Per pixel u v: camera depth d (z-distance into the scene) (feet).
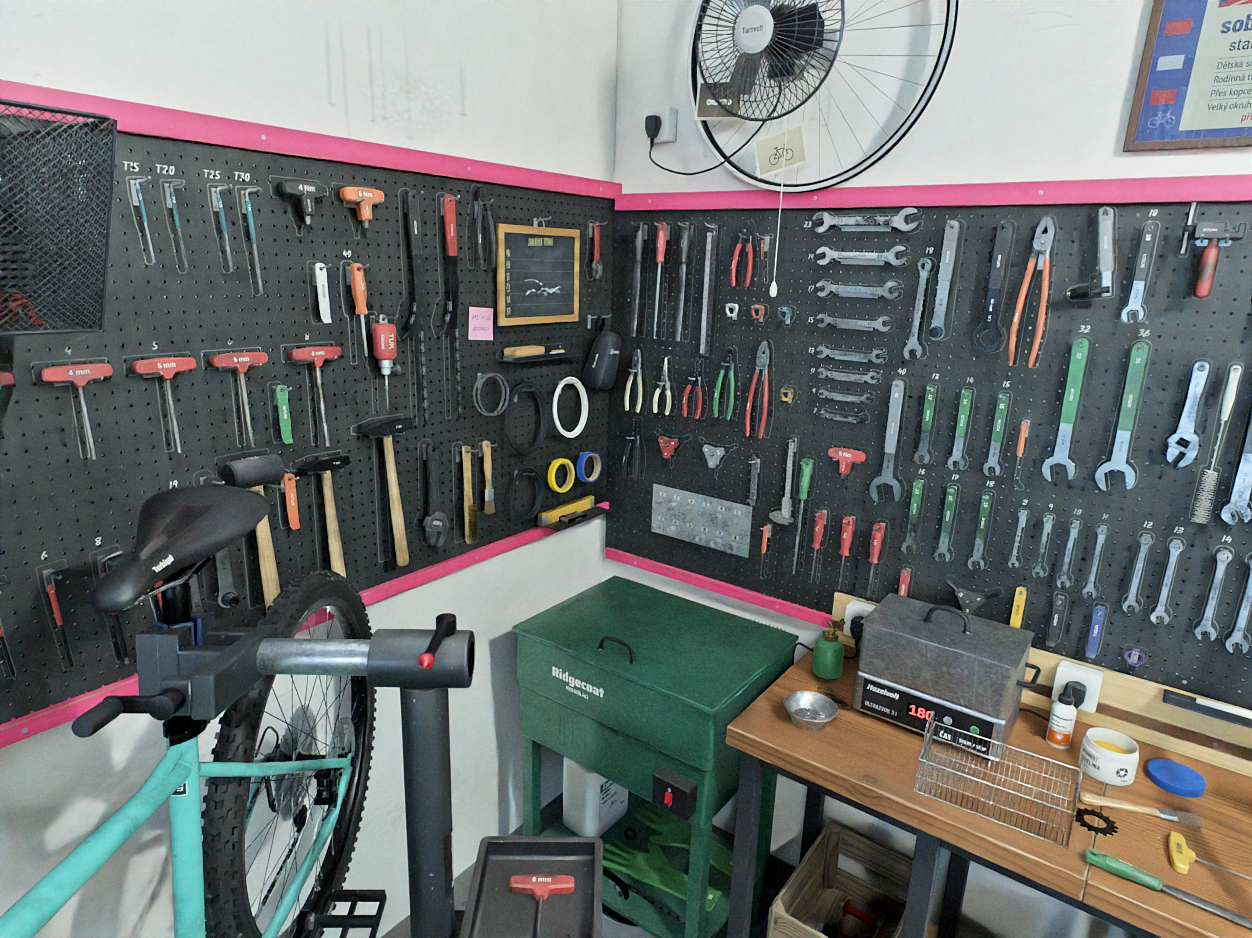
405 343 5.555
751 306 6.327
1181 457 4.941
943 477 5.846
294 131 4.585
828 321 6.078
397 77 5.200
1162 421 4.964
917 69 5.485
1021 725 5.487
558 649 6.223
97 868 2.575
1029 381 5.373
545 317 6.582
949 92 5.392
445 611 6.467
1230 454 4.791
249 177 4.469
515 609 7.193
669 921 6.423
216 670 2.770
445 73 5.501
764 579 6.964
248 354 4.548
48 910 2.348
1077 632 5.501
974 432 5.652
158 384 4.277
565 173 6.671
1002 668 4.856
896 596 5.794
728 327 6.691
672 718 5.651
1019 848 4.321
